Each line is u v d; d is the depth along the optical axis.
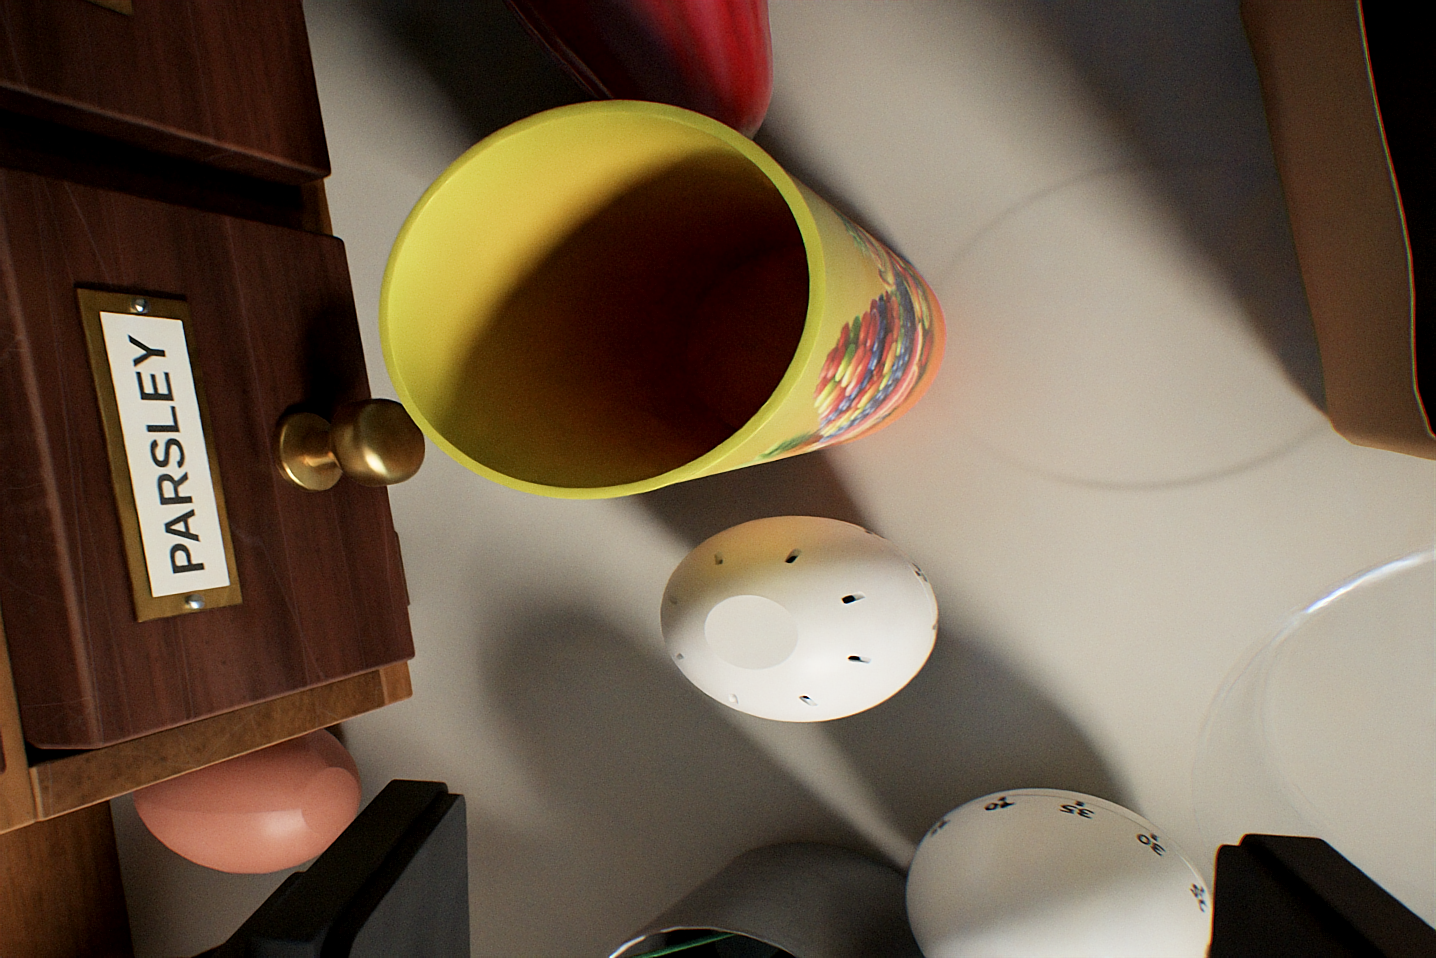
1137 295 0.283
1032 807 0.270
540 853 0.376
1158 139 0.278
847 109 0.309
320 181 0.301
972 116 0.295
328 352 0.275
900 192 0.305
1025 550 0.300
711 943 0.347
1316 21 0.142
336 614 0.266
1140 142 0.279
